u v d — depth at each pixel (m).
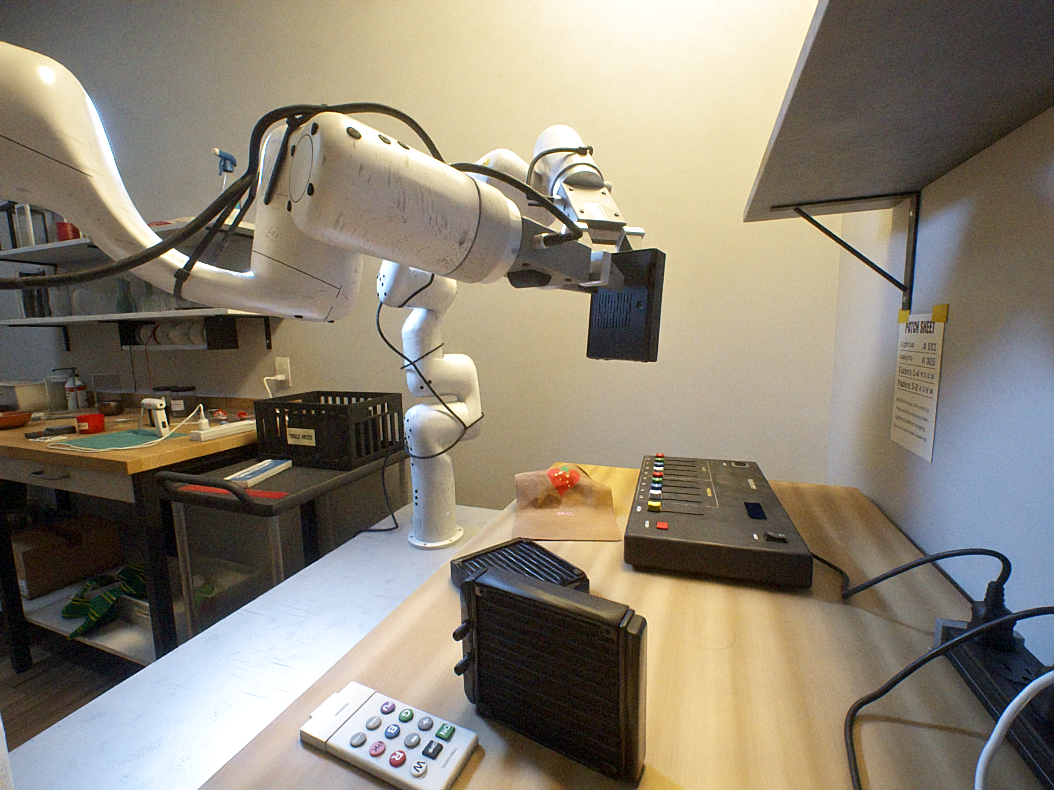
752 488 0.748
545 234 0.349
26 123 0.237
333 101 1.552
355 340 1.646
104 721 0.558
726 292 1.194
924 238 0.677
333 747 0.339
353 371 1.667
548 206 0.311
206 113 1.765
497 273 0.351
